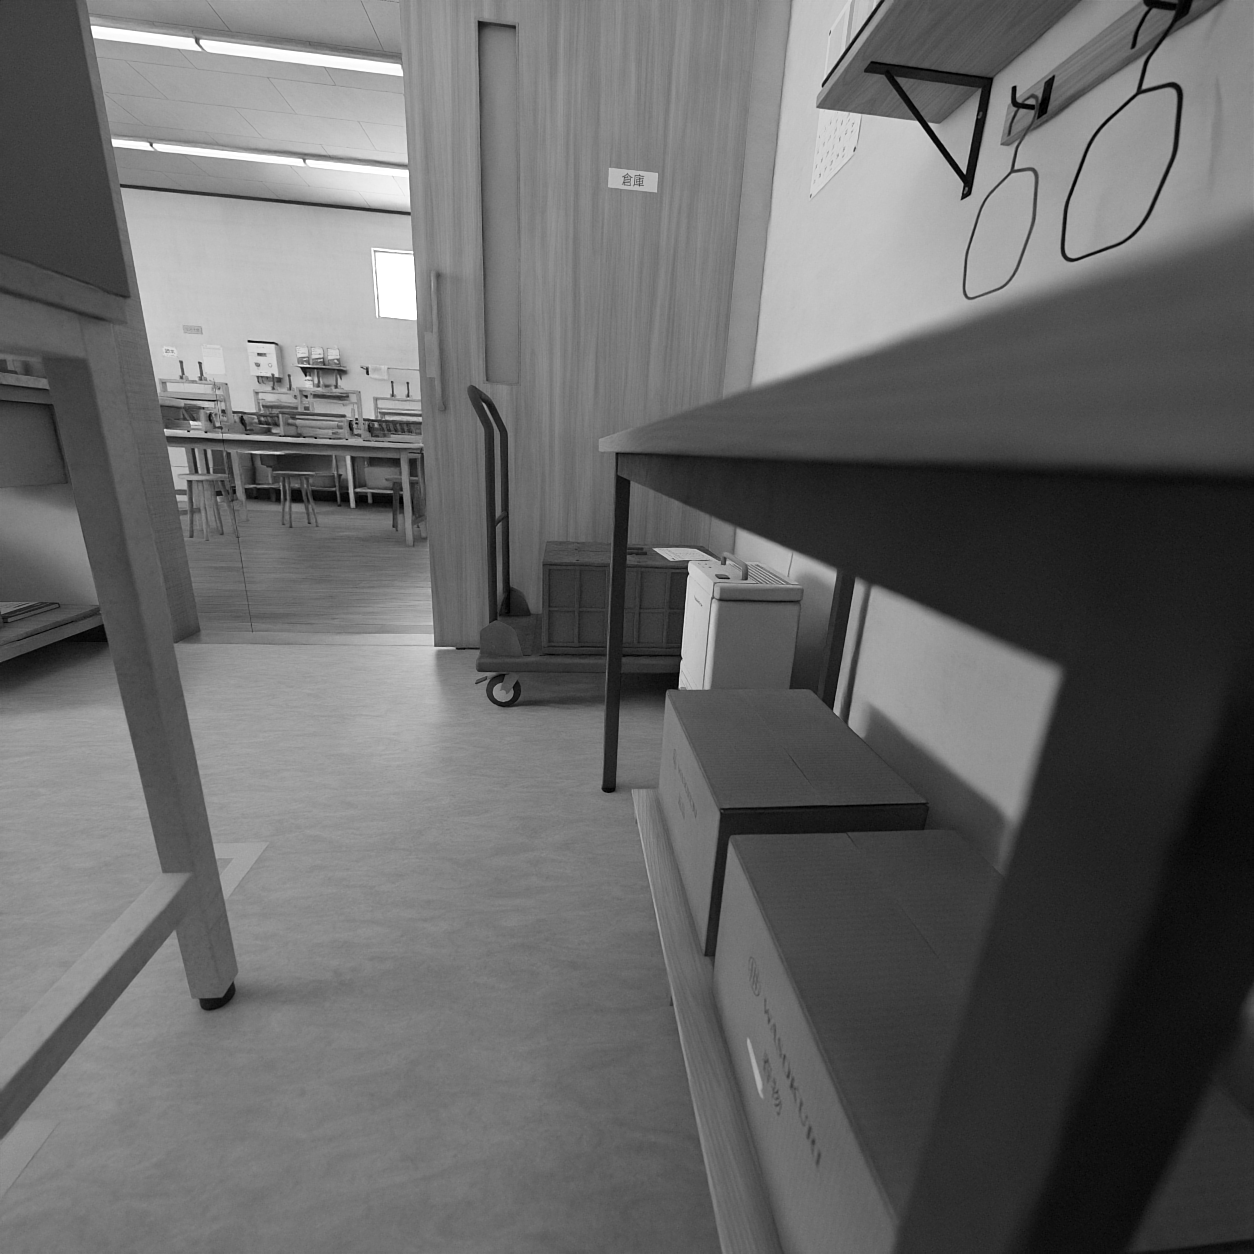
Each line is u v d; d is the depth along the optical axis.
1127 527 0.097
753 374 1.955
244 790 1.206
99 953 0.568
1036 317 0.080
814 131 1.498
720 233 1.786
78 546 1.902
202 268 6.078
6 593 1.922
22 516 1.858
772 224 1.795
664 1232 0.553
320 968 0.810
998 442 0.086
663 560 1.625
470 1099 0.657
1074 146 0.727
